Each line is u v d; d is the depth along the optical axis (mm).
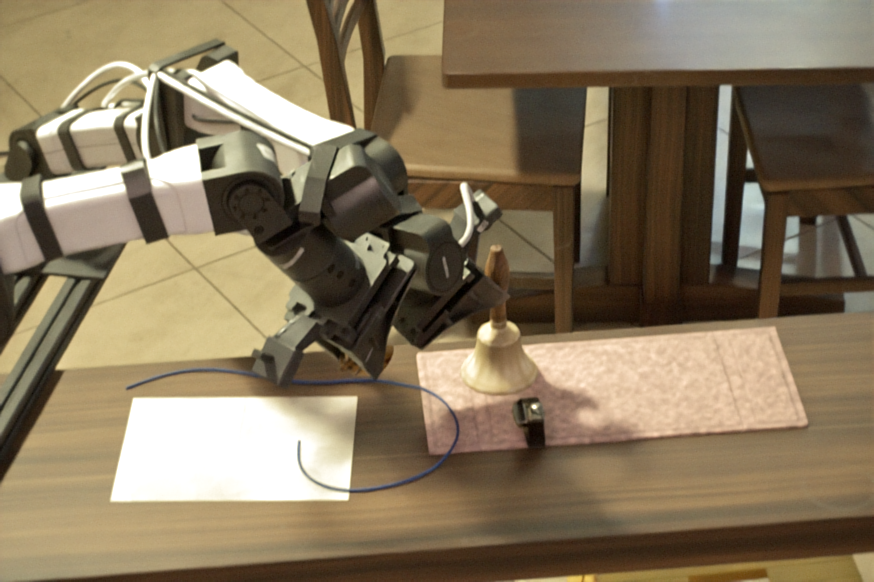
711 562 2129
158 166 1812
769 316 3877
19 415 2260
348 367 2008
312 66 5037
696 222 4035
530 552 2101
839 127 3849
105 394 2307
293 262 1851
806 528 2114
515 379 2282
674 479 2166
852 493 2141
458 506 2141
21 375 2295
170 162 1815
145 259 4392
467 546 2093
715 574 2457
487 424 2241
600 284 4119
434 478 2177
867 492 2141
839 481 2156
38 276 2457
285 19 5234
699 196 4002
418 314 2167
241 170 1789
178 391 2308
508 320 4167
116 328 4197
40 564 2088
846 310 4180
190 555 2092
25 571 2080
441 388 2293
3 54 5127
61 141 2371
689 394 2273
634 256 4081
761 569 2461
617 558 2115
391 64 4084
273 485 2175
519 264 4341
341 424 2253
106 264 2445
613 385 2289
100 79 5014
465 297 2178
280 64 5049
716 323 2382
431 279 2056
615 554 2112
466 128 3882
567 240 3825
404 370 2327
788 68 3441
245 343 4145
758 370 2304
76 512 2149
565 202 3780
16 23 5254
